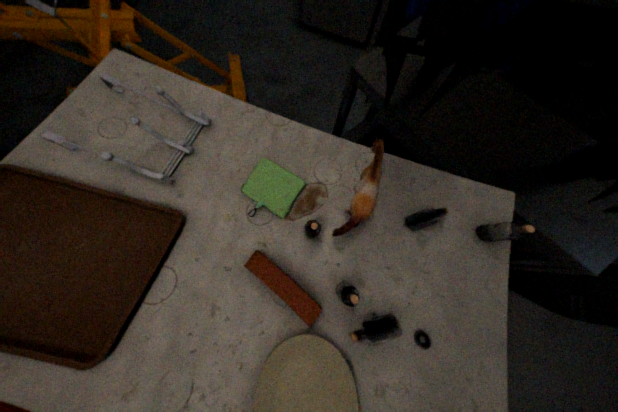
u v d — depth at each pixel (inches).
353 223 17.57
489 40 54.46
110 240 20.39
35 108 56.77
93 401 17.31
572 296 39.61
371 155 24.19
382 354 18.55
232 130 24.49
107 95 25.03
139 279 19.49
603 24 51.07
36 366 17.87
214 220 21.30
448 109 28.87
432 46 12.20
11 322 18.54
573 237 24.35
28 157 22.58
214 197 22.01
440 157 27.87
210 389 17.54
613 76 61.10
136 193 21.87
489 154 27.03
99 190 20.97
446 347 18.95
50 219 20.82
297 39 67.80
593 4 40.11
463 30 9.72
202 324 18.70
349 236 21.29
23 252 19.98
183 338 18.40
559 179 25.41
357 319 19.18
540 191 25.77
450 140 27.50
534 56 65.56
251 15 69.63
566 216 25.00
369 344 18.70
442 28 9.83
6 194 21.36
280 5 71.33
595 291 37.41
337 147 24.36
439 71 28.54
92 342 18.19
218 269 19.96
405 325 19.24
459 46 11.84
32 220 20.76
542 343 29.34
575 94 63.72
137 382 17.61
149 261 19.93
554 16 63.59
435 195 22.97
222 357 18.09
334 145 24.42
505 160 26.83
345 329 18.92
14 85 58.30
